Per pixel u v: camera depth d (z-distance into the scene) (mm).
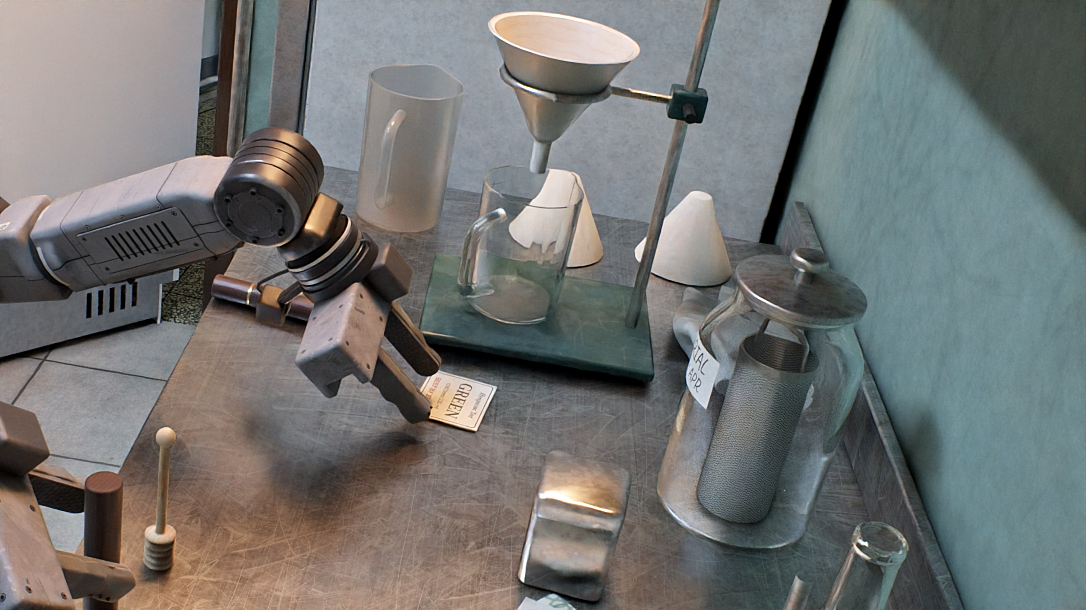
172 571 863
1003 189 940
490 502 987
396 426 1055
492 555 932
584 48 1164
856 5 1424
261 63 2520
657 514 1009
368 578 889
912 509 966
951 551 919
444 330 1174
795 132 1600
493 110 1539
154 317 2805
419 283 1280
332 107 1549
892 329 1123
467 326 1188
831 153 1419
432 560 916
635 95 1131
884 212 1201
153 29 2447
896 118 1215
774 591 949
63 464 2325
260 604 849
